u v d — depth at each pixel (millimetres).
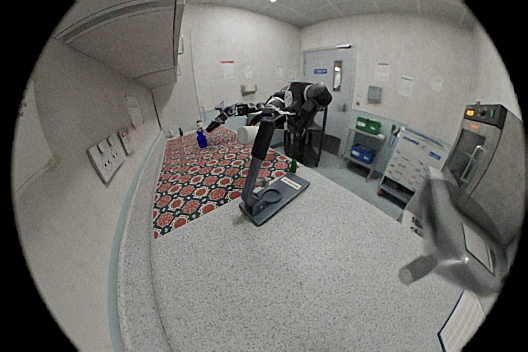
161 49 239
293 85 634
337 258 216
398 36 678
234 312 144
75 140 75
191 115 1129
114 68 179
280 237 271
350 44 1268
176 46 264
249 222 307
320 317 131
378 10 595
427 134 980
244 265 219
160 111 912
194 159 601
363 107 1671
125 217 199
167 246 234
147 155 499
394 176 1234
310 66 2062
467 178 163
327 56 1697
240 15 1116
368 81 1404
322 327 116
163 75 521
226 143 754
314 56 1880
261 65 1789
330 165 2220
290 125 529
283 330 120
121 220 179
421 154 872
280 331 119
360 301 136
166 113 959
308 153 2192
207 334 105
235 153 628
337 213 313
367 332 87
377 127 1415
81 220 69
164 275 177
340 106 2002
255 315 142
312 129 1758
